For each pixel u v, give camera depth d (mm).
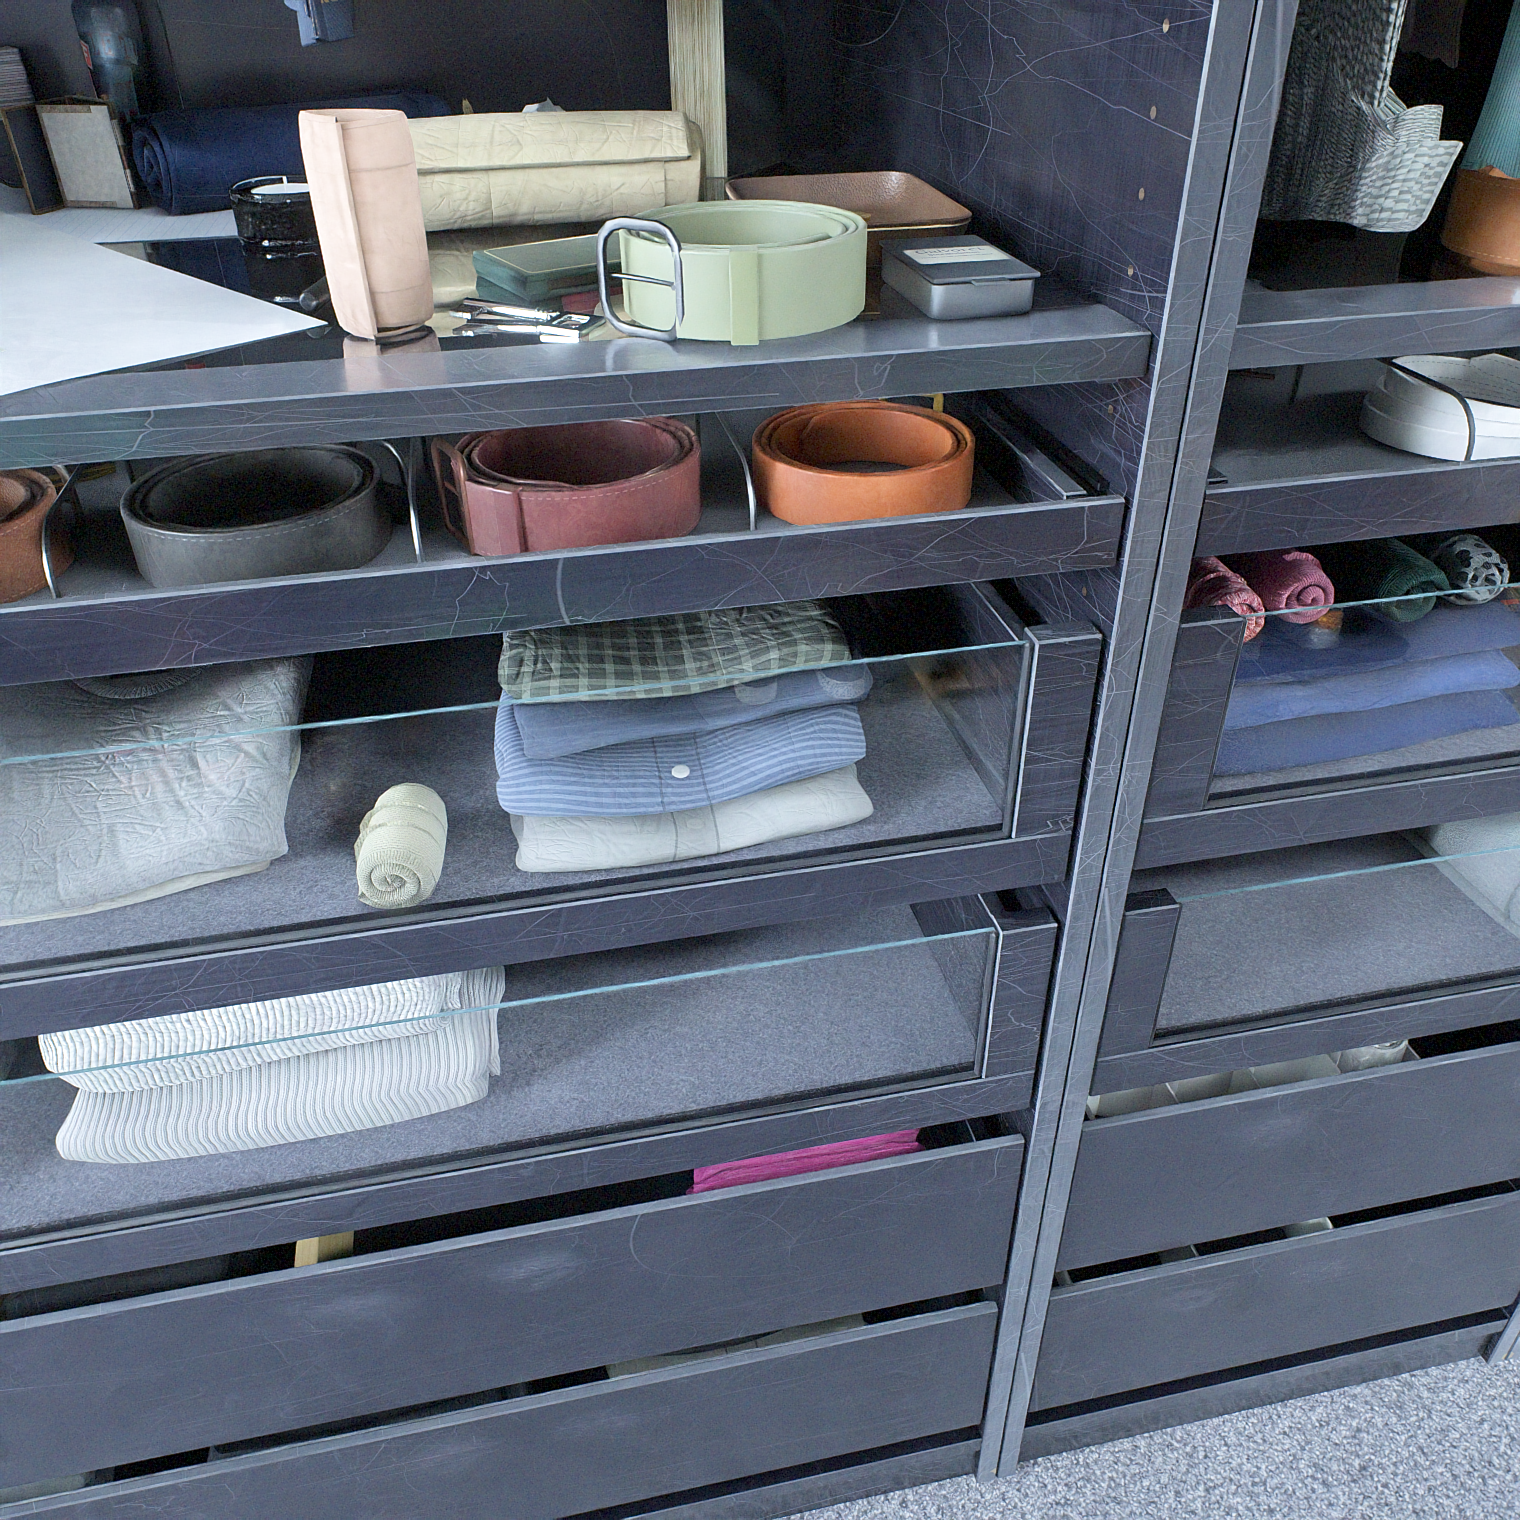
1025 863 712
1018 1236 903
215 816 669
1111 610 633
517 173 731
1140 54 540
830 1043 857
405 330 572
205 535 558
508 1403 902
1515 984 872
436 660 913
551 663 690
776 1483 1028
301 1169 776
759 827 716
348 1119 775
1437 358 761
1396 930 944
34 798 710
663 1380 916
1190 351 559
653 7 937
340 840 735
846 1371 960
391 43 915
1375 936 939
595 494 584
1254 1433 1127
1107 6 562
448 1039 790
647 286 550
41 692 807
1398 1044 990
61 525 603
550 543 594
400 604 551
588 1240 812
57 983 620
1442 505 638
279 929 647
